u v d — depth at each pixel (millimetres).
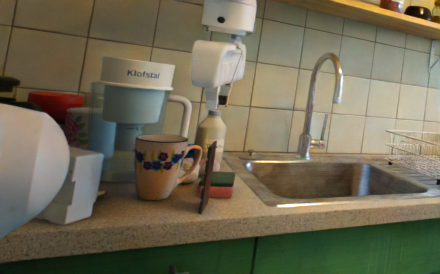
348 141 1478
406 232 915
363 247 849
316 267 787
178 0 1149
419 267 940
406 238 916
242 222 682
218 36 1210
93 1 1037
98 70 1043
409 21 1356
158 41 1120
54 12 990
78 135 848
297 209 761
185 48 1160
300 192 1209
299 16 1357
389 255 889
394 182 1189
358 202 860
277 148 1324
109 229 575
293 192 1197
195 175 840
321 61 1239
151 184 697
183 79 1158
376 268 870
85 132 852
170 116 1141
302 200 815
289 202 791
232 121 1239
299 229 742
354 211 809
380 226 873
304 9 1367
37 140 301
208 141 1001
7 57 943
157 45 1119
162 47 1126
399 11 1396
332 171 1275
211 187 763
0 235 298
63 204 563
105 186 754
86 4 1026
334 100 1113
